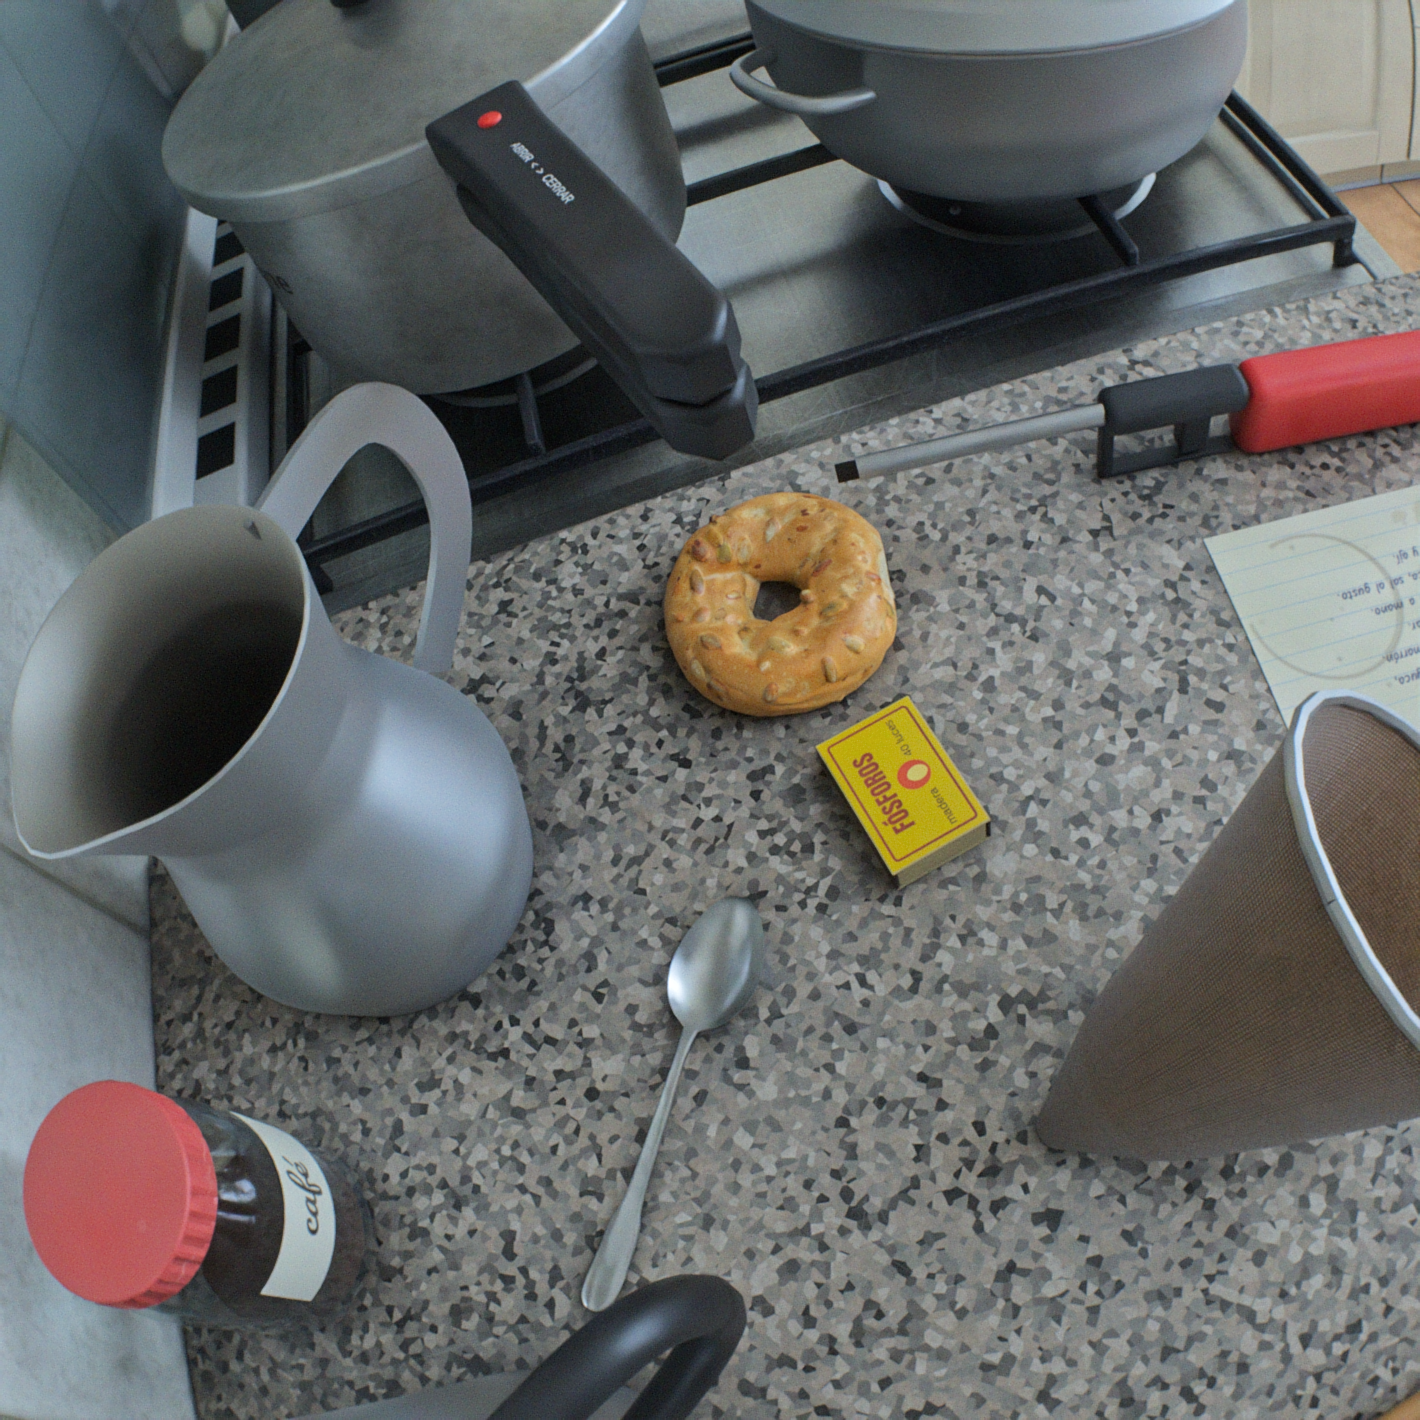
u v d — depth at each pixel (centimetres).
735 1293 25.1
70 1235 28.5
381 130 39.7
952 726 41.4
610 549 48.5
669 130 50.4
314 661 29.5
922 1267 33.4
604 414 54.9
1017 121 43.3
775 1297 33.9
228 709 39.6
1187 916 26.5
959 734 41.2
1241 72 138.7
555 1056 39.2
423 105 39.7
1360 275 48.2
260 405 59.7
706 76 67.0
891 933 38.5
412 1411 24.3
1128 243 47.6
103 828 30.9
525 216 34.3
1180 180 54.3
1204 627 40.8
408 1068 40.1
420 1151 38.6
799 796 41.5
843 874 39.8
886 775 39.4
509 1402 19.9
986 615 43.1
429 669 41.1
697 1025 37.7
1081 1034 30.7
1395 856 28.8
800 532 43.5
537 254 34.6
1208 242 51.9
